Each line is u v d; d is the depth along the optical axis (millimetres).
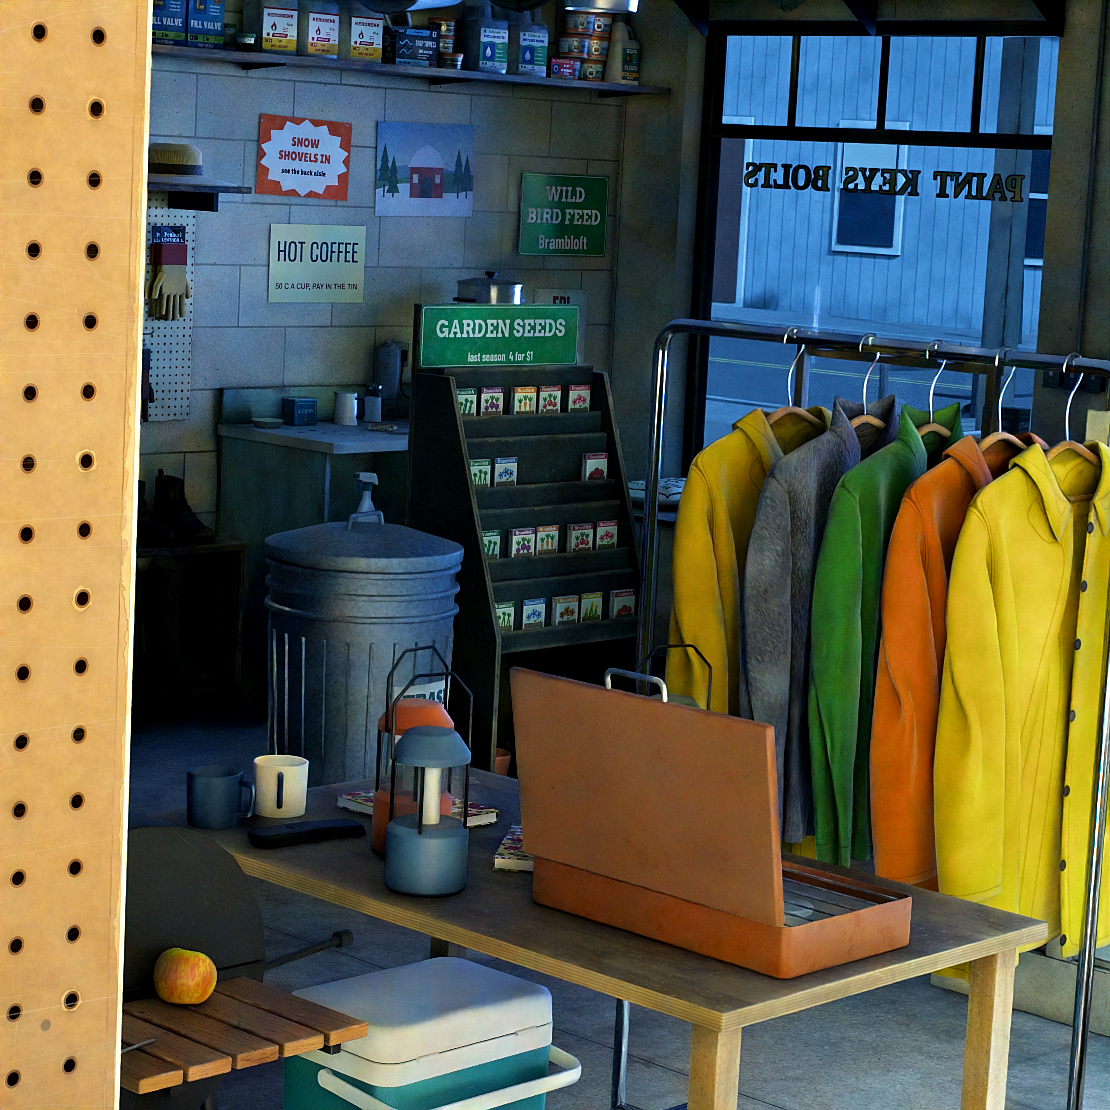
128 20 988
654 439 4718
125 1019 3260
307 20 8896
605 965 3527
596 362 10283
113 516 1013
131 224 1001
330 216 9250
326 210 9234
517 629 7184
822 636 4182
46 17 963
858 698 4217
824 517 4349
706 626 4384
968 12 9095
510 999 4231
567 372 7486
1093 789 4139
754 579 4269
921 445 4287
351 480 9449
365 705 6782
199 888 3392
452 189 9633
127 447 1013
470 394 7198
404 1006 4167
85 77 978
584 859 3700
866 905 3710
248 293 9040
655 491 4731
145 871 3327
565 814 3706
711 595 4375
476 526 7082
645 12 10088
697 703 4156
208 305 8927
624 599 7446
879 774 4130
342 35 9035
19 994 1011
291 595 6800
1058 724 4219
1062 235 8894
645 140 10128
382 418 9426
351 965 6147
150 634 8934
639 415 10234
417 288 9580
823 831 4250
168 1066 3101
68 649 1006
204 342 8935
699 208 10097
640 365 10215
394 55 9150
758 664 4278
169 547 8542
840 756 4201
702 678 4389
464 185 9672
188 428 8934
